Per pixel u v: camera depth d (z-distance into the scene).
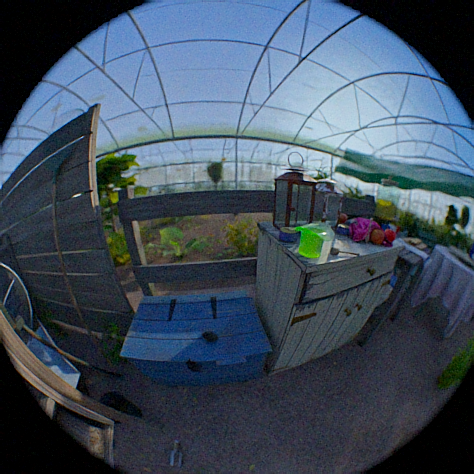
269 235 0.607
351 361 0.708
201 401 0.549
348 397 0.462
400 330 0.777
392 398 0.286
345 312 0.553
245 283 1.702
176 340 0.548
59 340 0.501
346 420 0.316
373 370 0.568
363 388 0.476
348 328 0.659
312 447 0.221
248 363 0.565
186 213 0.711
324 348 0.685
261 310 0.819
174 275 0.823
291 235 0.499
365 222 0.591
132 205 0.629
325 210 0.603
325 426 0.330
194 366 0.474
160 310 0.703
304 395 0.566
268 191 0.753
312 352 0.659
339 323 0.585
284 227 0.556
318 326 0.532
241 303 0.800
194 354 0.496
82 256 0.560
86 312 0.688
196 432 0.350
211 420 0.438
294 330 0.495
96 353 0.621
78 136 0.327
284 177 0.546
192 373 0.535
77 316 0.681
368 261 0.454
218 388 0.646
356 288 0.497
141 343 0.492
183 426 0.371
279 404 0.536
